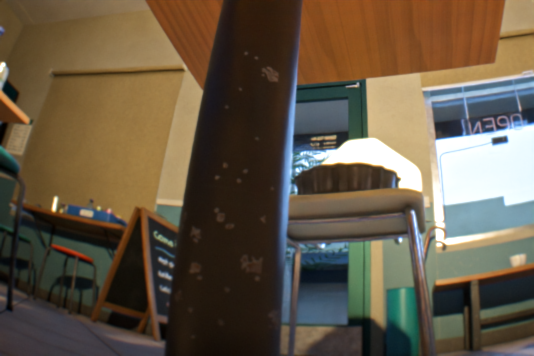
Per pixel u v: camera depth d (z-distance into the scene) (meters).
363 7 0.848
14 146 3.395
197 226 0.250
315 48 0.938
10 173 0.935
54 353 0.403
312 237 1.073
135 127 3.379
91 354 0.542
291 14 0.398
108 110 3.549
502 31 3.409
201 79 1.036
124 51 4.056
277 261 0.251
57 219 2.559
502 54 3.234
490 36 0.900
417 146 2.884
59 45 4.314
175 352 0.188
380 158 1.336
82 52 4.162
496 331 1.833
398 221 0.957
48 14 4.551
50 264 2.507
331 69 0.988
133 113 3.486
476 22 0.870
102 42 4.209
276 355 0.206
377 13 0.858
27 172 3.151
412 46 0.926
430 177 2.701
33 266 2.483
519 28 3.391
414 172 1.260
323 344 2.007
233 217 0.253
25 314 0.774
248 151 0.289
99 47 4.165
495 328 1.857
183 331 0.197
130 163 3.131
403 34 0.900
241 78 0.330
